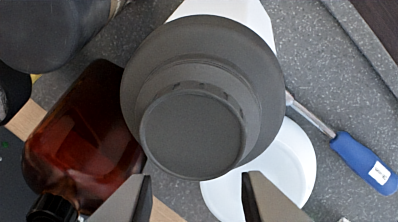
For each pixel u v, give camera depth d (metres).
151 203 0.126
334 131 0.422
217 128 0.204
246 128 0.206
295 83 0.402
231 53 0.207
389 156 0.451
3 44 0.186
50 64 0.194
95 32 0.214
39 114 0.425
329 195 0.495
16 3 0.172
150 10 0.358
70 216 0.262
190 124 0.203
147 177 0.124
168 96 0.192
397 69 0.367
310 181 0.412
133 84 0.222
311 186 0.419
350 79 0.394
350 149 0.421
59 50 0.189
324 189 0.490
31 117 0.414
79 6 0.181
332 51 0.375
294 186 0.395
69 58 0.195
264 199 0.109
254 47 0.208
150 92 0.204
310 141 0.447
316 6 0.347
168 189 0.505
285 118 0.413
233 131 0.204
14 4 0.172
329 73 0.391
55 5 0.173
